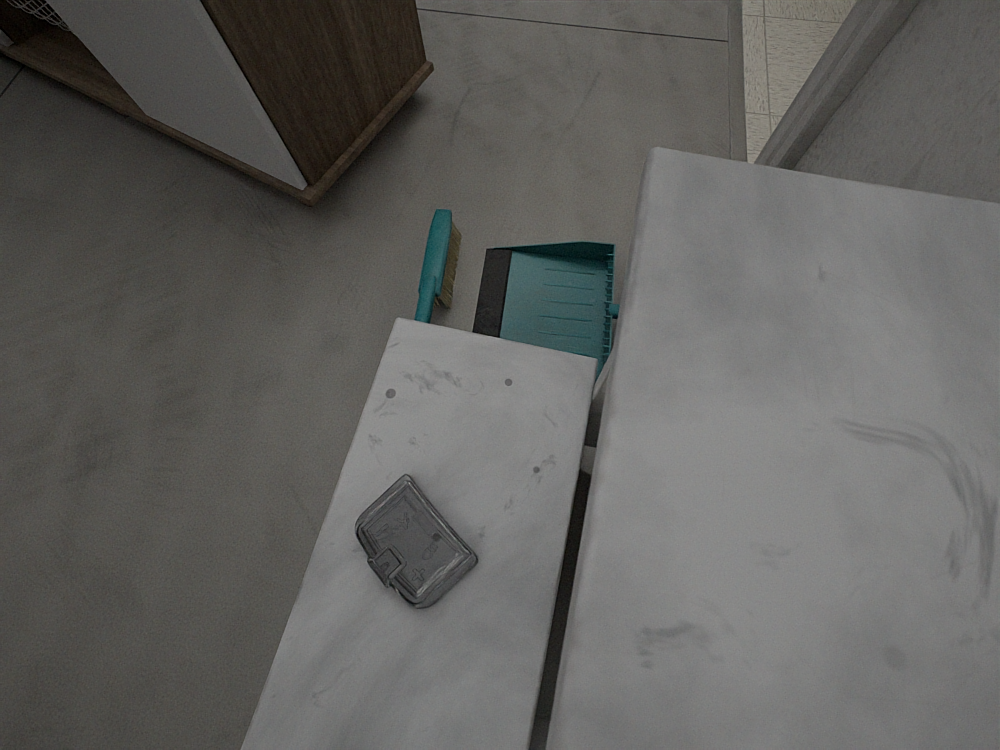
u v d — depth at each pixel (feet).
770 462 0.508
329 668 1.139
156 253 2.554
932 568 0.470
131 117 2.923
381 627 1.171
